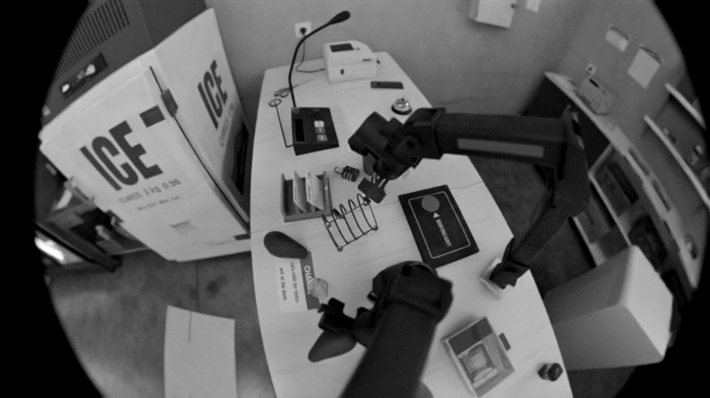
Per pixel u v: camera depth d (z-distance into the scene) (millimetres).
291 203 661
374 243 609
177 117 578
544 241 334
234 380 956
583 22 1135
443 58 1446
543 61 1575
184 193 769
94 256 961
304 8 967
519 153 267
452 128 309
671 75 544
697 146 437
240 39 981
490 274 542
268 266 558
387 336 173
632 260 577
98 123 371
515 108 2034
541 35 1337
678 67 464
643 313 416
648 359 334
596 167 1370
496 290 516
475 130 288
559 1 1043
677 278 610
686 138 555
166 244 994
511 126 262
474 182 733
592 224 1398
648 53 665
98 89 335
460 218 640
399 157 391
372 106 944
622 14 724
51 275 799
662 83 643
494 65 1562
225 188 917
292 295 519
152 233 881
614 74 1065
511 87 1790
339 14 564
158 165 616
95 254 980
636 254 581
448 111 1881
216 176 846
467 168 766
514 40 1374
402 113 911
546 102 1632
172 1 426
